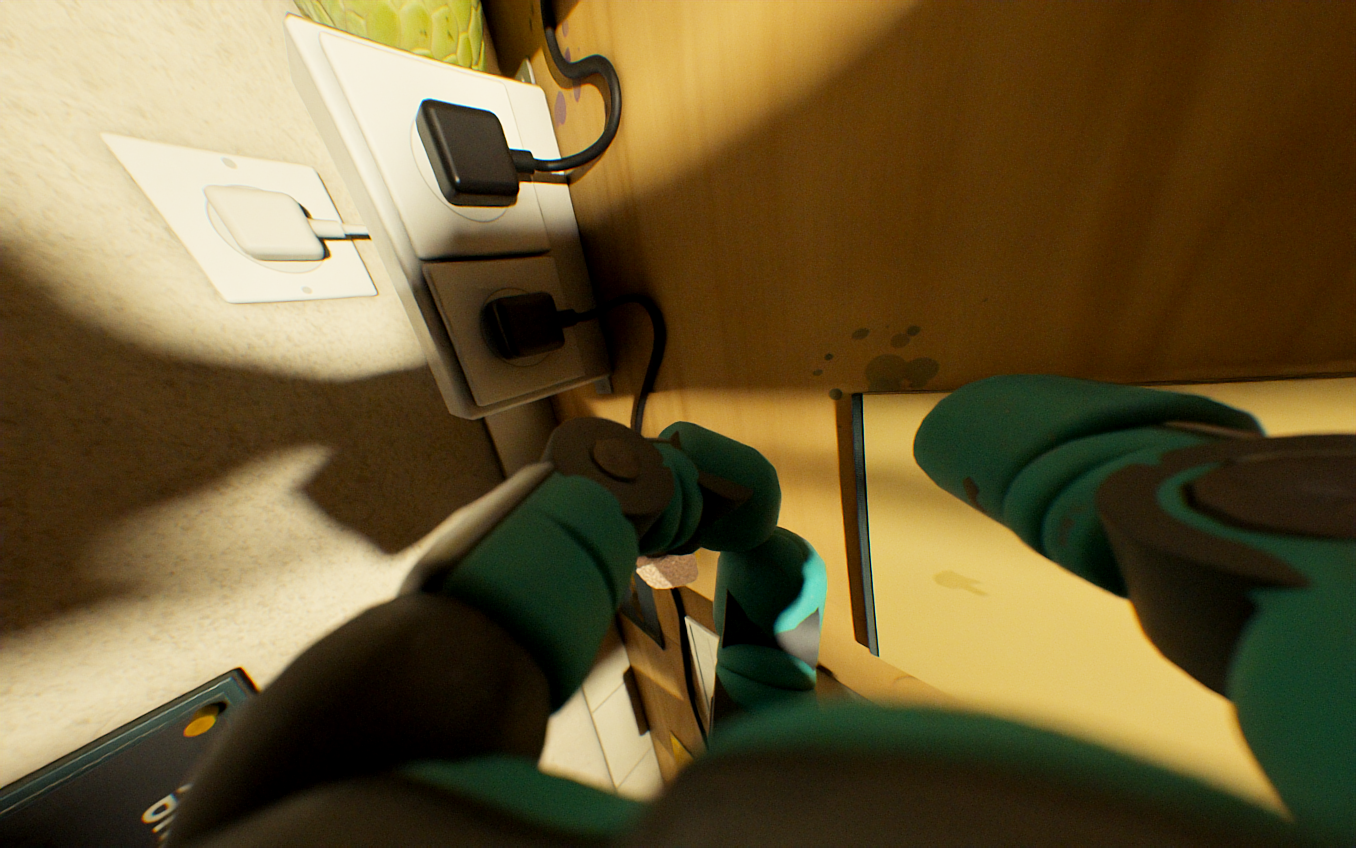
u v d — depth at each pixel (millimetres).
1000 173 128
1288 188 105
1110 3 111
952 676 196
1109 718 161
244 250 272
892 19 135
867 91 143
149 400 277
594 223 270
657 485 63
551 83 254
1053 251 126
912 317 154
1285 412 112
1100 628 150
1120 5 111
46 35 254
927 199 140
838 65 147
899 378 165
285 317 305
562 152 269
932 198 140
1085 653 156
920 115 136
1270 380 111
